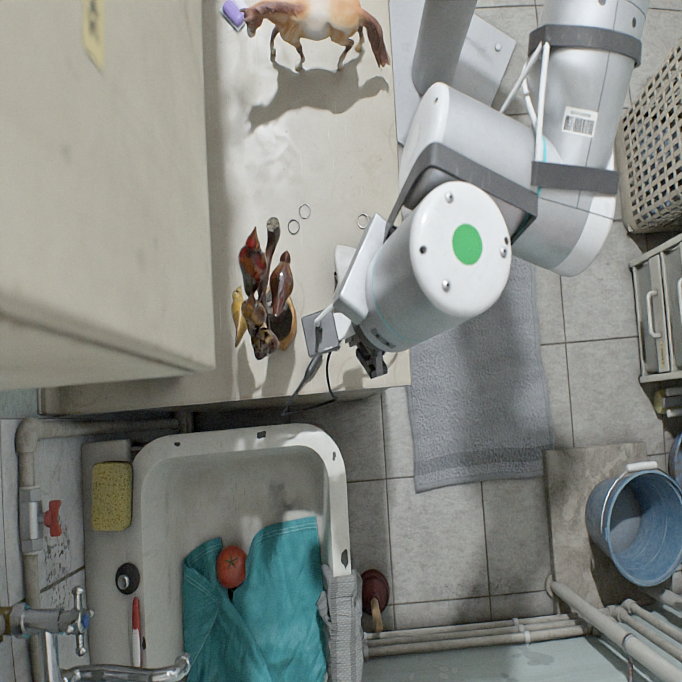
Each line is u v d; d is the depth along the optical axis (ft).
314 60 3.163
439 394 5.887
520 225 1.834
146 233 0.977
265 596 3.749
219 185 3.113
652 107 5.843
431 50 5.367
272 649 3.690
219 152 3.126
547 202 1.804
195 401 3.030
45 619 2.273
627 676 4.245
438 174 1.745
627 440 5.887
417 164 1.747
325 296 3.071
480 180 1.721
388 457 5.873
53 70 0.657
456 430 5.868
